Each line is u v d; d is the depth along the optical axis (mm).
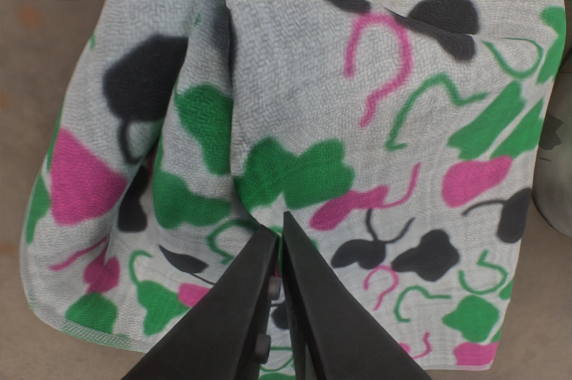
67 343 142
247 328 52
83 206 79
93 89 64
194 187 80
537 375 175
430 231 122
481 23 93
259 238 79
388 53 66
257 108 61
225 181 83
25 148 109
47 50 98
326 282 64
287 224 86
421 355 156
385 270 131
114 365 149
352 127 76
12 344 140
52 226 81
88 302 107
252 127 63
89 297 106
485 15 93
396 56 66
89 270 98
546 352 169
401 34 65
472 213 118
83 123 68
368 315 56
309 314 56
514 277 147
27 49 98
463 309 138
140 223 120
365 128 77
